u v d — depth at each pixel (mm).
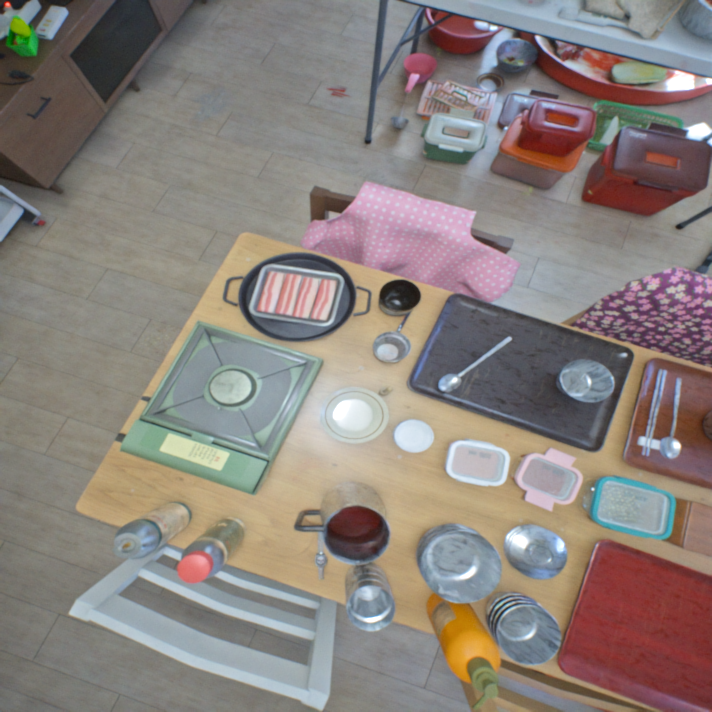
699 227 1796
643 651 742
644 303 812
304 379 790
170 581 770
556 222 1790
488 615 707
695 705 722
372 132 1892
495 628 700
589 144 1853
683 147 1607
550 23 1122
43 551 1424
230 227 1755
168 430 747
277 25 2045
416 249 915
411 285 828
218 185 1806
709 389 867
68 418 1540
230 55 1992
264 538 784
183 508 767
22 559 1417
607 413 842
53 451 1509
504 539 791
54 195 1779
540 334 891
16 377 1576
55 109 1532
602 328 953
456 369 868
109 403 1557
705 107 1963
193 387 784
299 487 809
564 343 887
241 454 739
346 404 820
